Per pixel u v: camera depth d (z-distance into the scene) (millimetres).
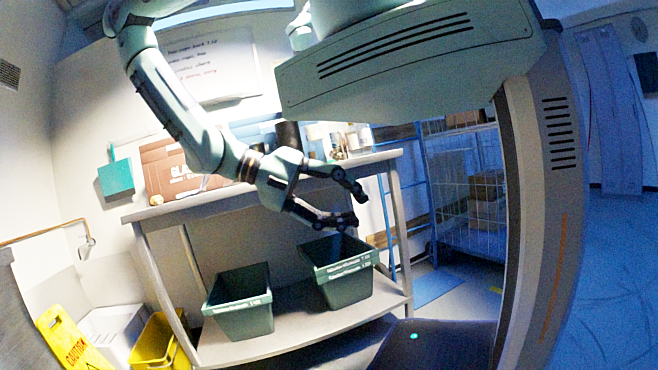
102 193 1054
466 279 1269
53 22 635
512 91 237
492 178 1379
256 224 1351
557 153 201
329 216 452
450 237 1570
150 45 320
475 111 1171
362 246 1141
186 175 909
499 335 417
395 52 202
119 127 1071
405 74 205
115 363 656
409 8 181
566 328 525
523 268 269
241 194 766
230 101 1272
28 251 561
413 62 196
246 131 975
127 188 1074
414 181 1656
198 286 1258
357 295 1042
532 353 238
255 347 842
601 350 277
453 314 1015
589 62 1046
